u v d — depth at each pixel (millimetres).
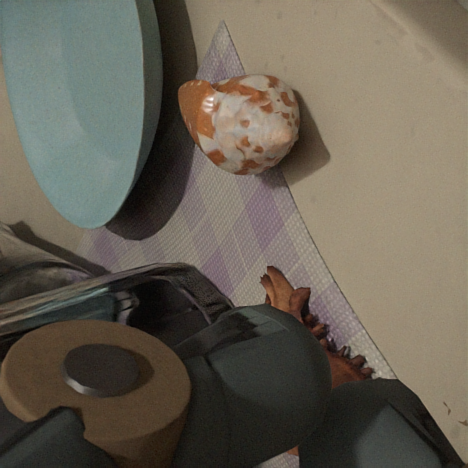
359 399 70
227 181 201
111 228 272
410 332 156
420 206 147
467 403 147
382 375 165
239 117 156
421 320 153
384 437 66
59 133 274
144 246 252
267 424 55
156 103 201
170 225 234
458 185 138
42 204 332
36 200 338
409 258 152
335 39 157
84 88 261
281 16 171
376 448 66
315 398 59
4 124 355
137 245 256
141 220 250
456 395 149
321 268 175
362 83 153
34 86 278
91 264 295
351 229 165
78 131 270
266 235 191
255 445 55
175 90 217
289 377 57
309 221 177
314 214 175
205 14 196
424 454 64
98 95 252
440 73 137
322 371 60
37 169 273
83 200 255
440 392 152
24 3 267
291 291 184
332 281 172
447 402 151
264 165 166
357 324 168
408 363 158
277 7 171
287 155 179
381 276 160
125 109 237
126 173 238
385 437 66
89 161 263
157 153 231
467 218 138
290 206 180
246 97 157
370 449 66
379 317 163
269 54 177
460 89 134
